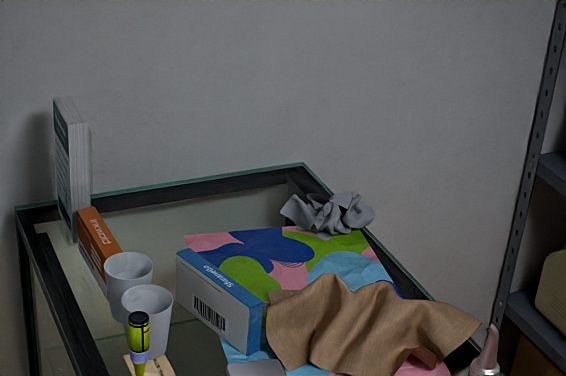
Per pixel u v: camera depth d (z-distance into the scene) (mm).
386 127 1919
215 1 1632
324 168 1904
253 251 1557
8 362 1816
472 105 1985
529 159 2108
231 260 1530
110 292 1349
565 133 2142
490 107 2009
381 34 1805
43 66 1560
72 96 1521
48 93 1587
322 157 1889
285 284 1482
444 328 1312
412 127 1947
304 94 1800
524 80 2012
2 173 1622
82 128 1446
